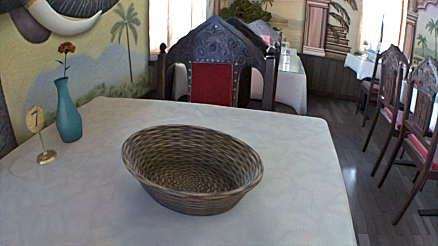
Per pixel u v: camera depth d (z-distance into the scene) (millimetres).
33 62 541
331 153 512
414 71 1143
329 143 552
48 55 597
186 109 711
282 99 1354
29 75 538
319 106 3099
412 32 2643
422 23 2514
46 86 623
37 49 542
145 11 1107
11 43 432
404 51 2826
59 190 366
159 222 334
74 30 682
